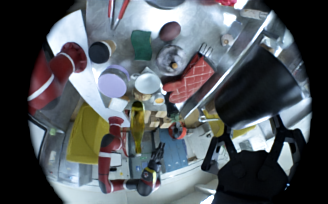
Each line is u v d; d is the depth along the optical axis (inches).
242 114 2.79
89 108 49.40
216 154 3.94
